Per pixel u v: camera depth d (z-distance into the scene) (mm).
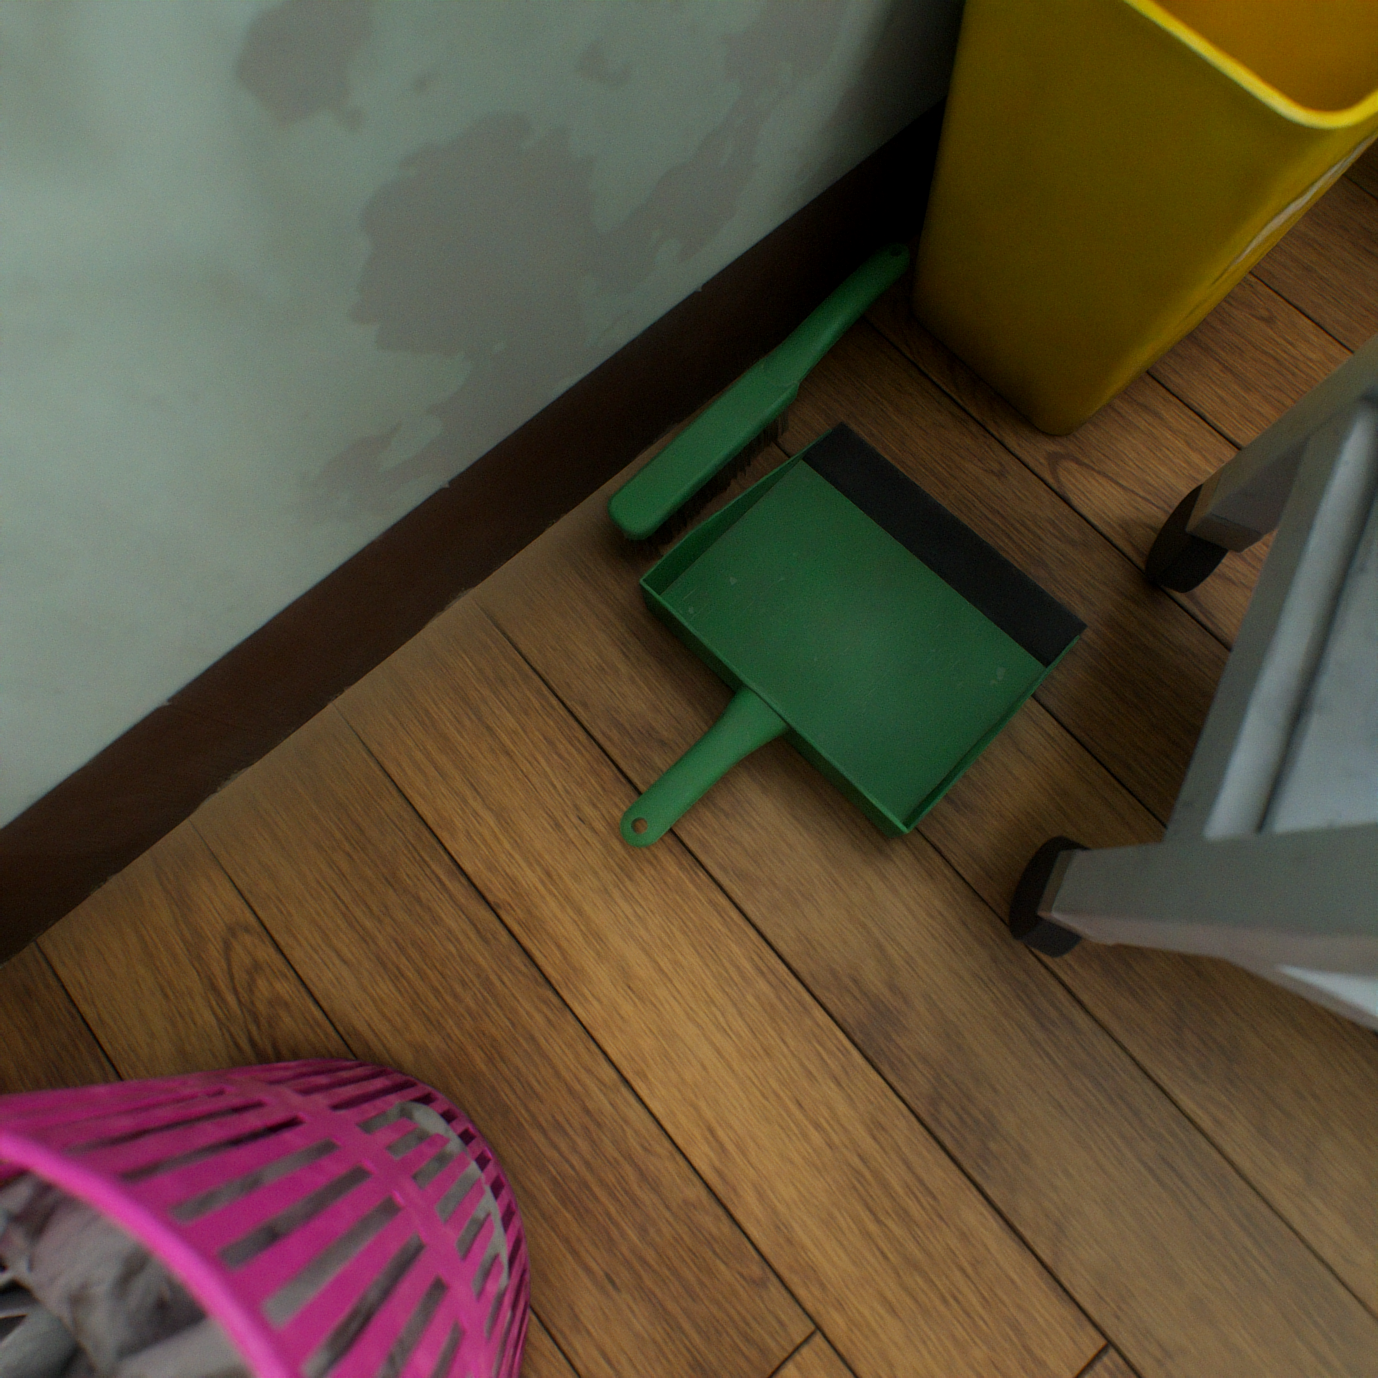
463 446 446
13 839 437
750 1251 471
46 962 526
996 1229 469
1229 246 388
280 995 515
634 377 510
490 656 562
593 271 411
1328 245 613
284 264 298
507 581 575
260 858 536
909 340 608
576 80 323
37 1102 275
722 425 530
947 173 482
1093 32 358
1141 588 556
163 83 232
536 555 578
